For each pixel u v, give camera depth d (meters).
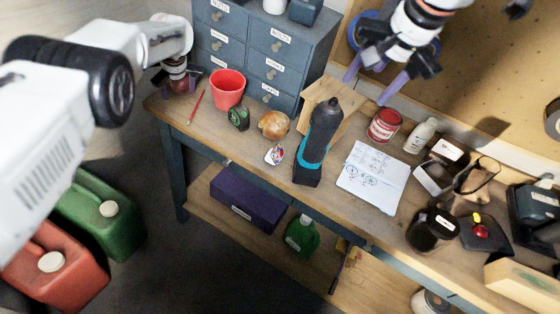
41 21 1.035
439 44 0.818
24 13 0.996
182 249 1.589
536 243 0.898
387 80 0.999
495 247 0.862
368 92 1.087
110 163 1.627
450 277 0.822
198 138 0.970
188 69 0.884
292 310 1.511
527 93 0.845
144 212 1.668
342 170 0.966
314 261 1.460
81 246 1.197
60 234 1.209
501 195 1.016
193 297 1.472
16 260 1.146
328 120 0.744
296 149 0.984
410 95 0.994
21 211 0.303
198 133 0.954
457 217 0.910
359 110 1.132
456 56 0.860
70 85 0.357
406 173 0.978
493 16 0.774
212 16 0.904
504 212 0.978
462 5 0.418
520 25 0.766
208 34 0.989
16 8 0.980
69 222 1.384
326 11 0.928
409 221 0.899
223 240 1.650
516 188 1.006
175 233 1.630
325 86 0.933
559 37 0.758
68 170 0.358
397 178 0.963
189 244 1.609
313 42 0.825
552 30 0.754
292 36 0.846
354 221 0.868
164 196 1.739
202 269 1.549
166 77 0.866
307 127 0.994
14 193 0.292
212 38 0.992
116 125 0.431
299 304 1.532
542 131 0.890
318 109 0.749
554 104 0.809
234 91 0.947
